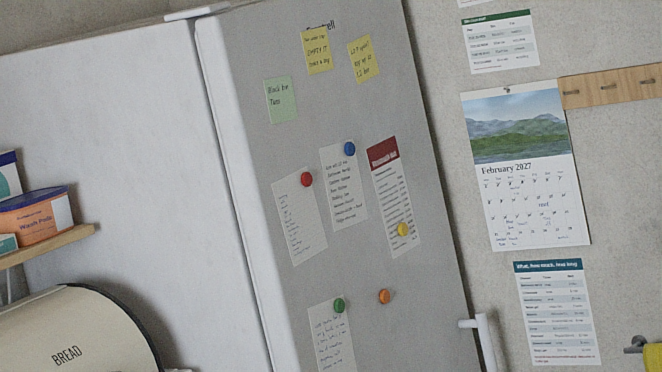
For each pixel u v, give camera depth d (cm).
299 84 283.5
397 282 301.5
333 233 287.4
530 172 307.2
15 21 313.4
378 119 301.3
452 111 314.7
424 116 313.4
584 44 295.0
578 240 304.8
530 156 306.3
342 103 292.9
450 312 314.6
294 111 281.6
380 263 297.8
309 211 282.5
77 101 289.8
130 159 286.0
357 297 291.4
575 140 301.0
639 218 297.5
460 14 308.2
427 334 307.8
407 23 315.5
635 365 305.7
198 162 277.2
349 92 294.9
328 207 287.0
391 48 306.6
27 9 316.1
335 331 285.3
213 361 286.8
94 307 281.2
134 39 278.4
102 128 288.0
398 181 304.5
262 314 279.1
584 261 306.3
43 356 266.6
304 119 283.7
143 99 280.7
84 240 297.7
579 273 307.6
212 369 287.5
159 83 277.7
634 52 289.8
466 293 323.5
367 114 298.7
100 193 292.3
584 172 301.6
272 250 273.9
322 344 282.1
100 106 286.9
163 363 294.0
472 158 314.8
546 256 310.8
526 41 301.6
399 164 305.3
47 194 285.7
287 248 276.9
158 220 285.9
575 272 308.0
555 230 307.1
